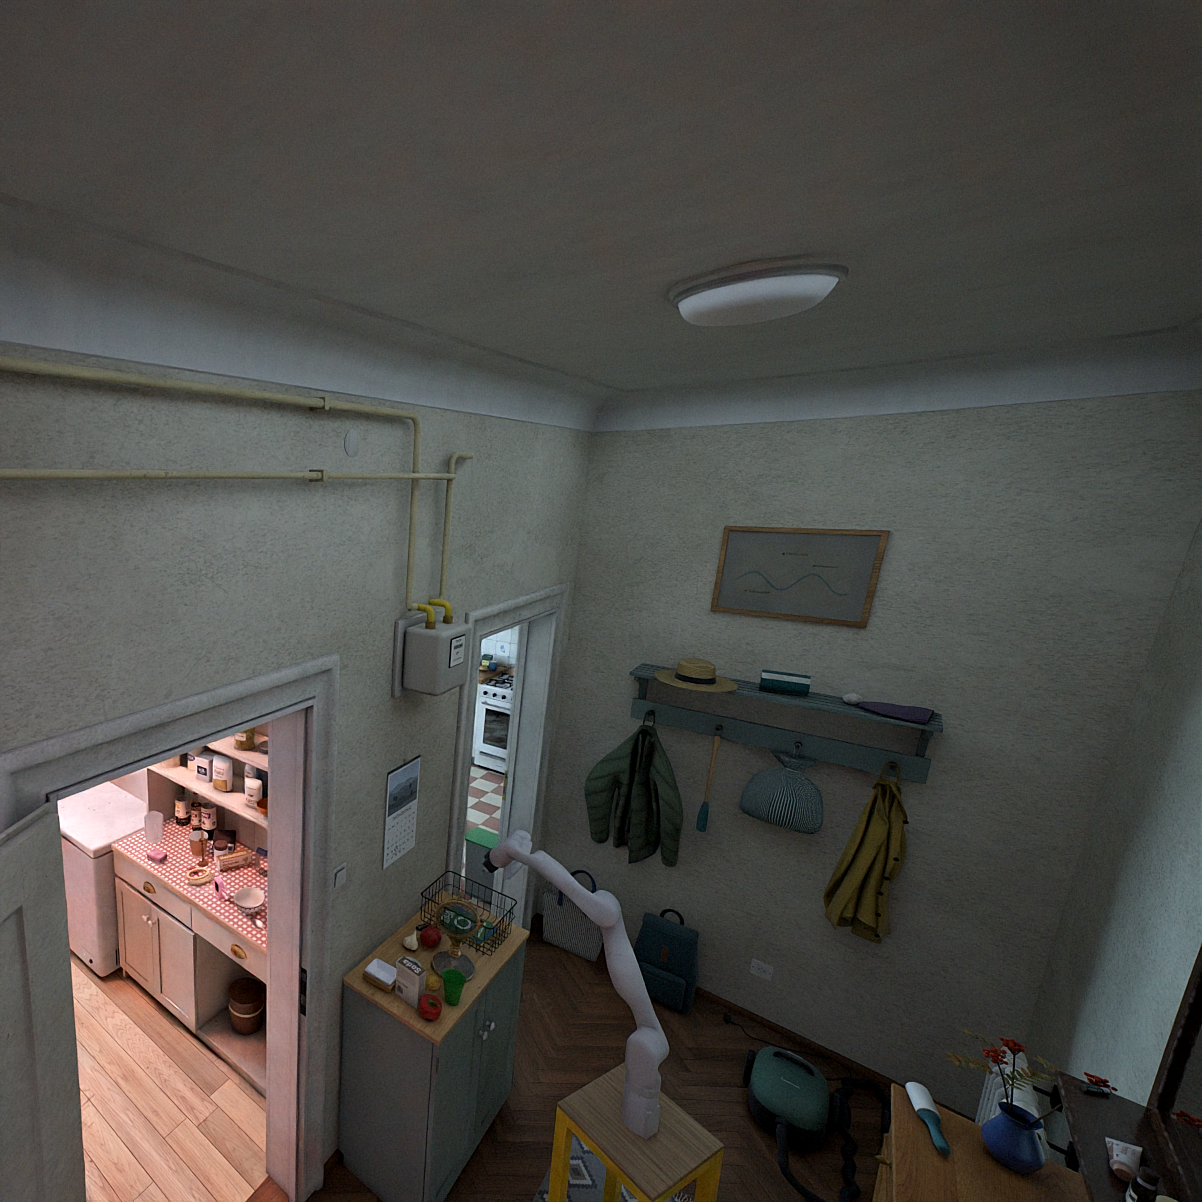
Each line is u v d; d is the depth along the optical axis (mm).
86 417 1386
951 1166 1994
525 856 2230
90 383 1380
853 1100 3076
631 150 891
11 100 771
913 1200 1898
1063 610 2565
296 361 1796
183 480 1600
